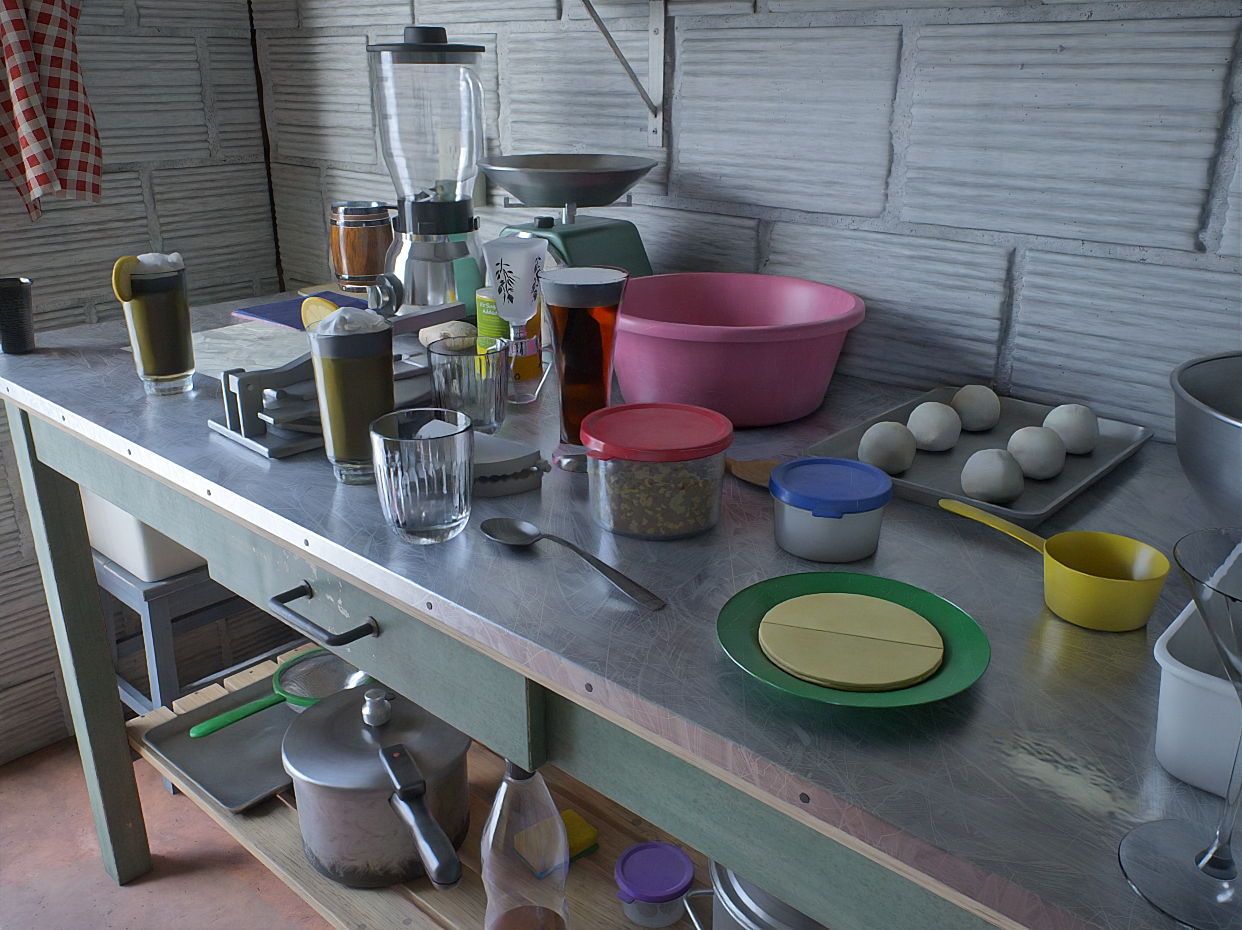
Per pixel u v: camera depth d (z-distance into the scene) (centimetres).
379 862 130.1
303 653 170.6
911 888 60.0
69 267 182.9
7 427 181.7
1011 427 110.8
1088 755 58.7
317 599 94.6
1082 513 90.2
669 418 89.2
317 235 200.2
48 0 162.0
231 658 226.4
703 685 65.2
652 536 85.6
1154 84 99.5
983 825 53.3
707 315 129.8
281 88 195.0
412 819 121.3
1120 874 50.1
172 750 158.0
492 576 78.8
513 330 116.3
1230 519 78.2
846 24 119.3
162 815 182.8
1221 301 100.7
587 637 70.5
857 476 83.7
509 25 153.5
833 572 75.7
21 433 140.4
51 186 164.8
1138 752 59.0
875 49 117.2
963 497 87.7
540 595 76.1
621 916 127.9
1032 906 49.2
